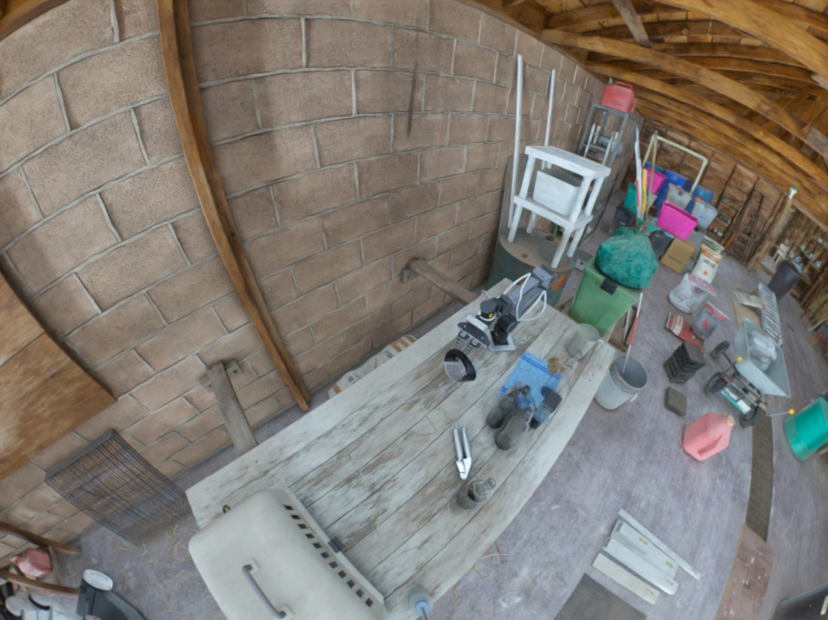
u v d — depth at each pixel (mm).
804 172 1745
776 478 1072
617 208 3883
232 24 500
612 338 2356
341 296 1574
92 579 507
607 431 1718
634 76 1794
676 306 2834
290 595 386
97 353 691
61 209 418
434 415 1034
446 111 1298
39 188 332
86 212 493
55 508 577
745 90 682
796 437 1184
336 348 1803
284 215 1059
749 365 1437
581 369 1206
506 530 1283
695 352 1850
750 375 1484
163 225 723
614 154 2515
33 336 426
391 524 738
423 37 937
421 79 1082
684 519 1136
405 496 808
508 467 885
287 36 635
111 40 284
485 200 2063
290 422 1715
